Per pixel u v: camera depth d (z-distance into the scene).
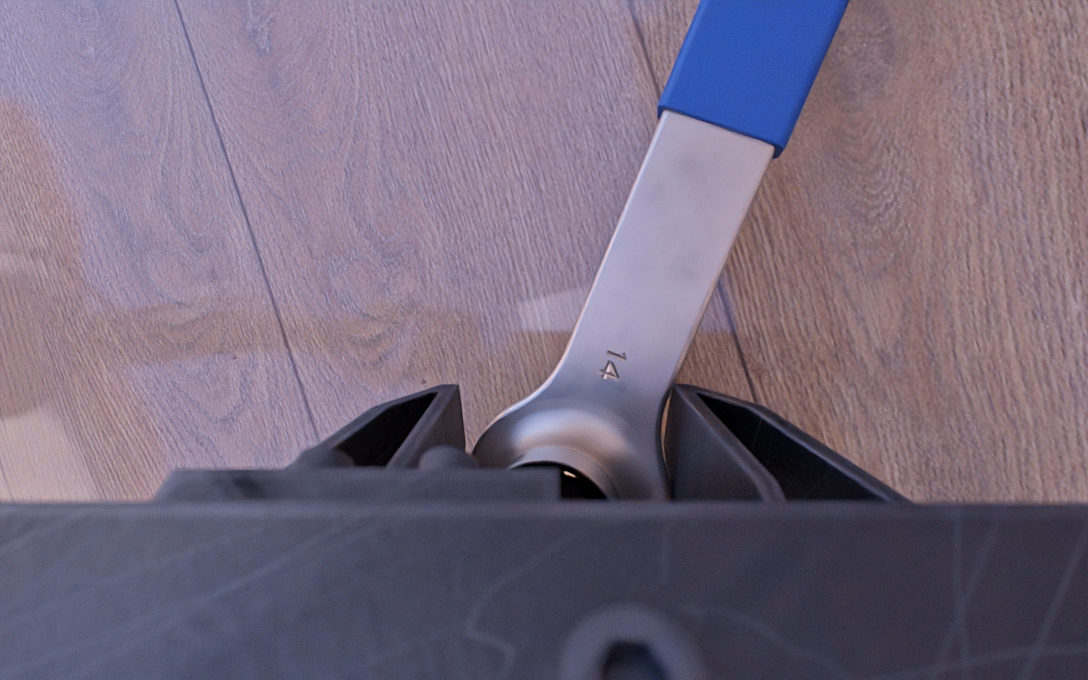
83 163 0.133
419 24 0.114
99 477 0.139
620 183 0.108
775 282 0.104
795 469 0.078
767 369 0.105
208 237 0.128
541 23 0.109
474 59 0.112
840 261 0.101
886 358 0.101
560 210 0.111
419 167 0.116
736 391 0.107
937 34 0.095
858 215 0.100
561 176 0.110
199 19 0.124
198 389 0.131
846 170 0.100
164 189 0.129
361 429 0.079
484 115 0.112
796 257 0.103
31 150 0.136
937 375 0.099
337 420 0.125
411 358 0.120
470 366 0.117
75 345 0.138
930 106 0.096
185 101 0.126
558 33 0.108
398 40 0.115
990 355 0.097
